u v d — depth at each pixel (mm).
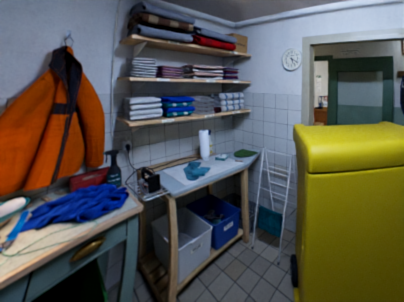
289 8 1979
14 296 706
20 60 1005
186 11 1912
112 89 1341
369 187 947
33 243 777
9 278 676
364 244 928
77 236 789
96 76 1267
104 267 1241
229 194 2273
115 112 1370
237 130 2390
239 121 2375
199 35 1734
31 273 797
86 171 1208
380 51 2751
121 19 1402
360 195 942
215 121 2227
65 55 1103
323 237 919
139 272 1408
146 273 1325
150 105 1357
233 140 2423
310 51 1929
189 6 1874
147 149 1568
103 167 1259
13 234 794
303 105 1926
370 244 930
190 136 1948
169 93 1774
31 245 770
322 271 908
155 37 1406
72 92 1077
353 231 929
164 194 1147
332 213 929
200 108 1759
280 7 1956
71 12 1153
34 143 978
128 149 1380
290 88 2015
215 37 1739
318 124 5220
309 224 921
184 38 1469
